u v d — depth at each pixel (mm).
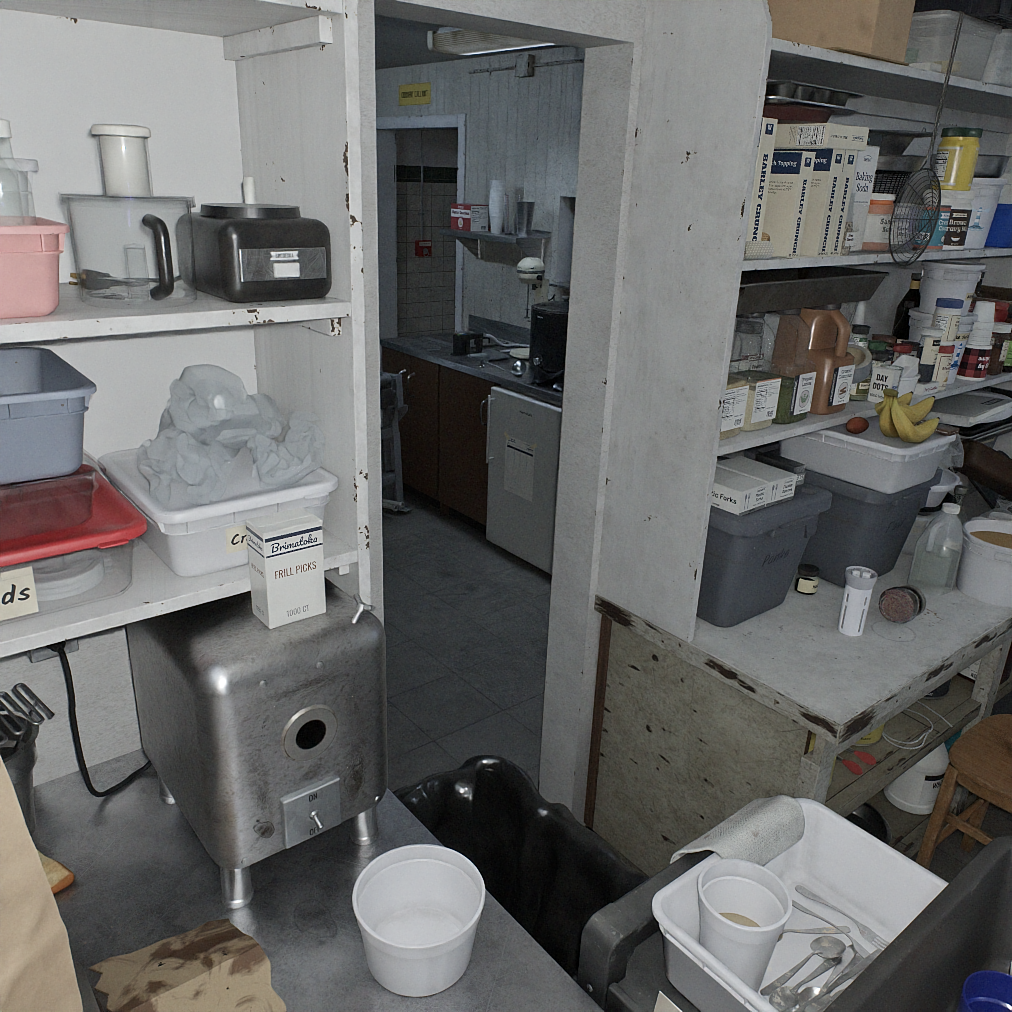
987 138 2820
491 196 4617
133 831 1360
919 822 2508
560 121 4334
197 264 1150
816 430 2105
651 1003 1104
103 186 1238
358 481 1260
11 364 1199
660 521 2022
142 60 1220
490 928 1211
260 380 1461
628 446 2055
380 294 6049
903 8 1807
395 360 4826
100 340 1298
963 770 2112
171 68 1246
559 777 2505
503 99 4631
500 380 4097
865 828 2475
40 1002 897
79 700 1459
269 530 1126
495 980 1133
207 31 1225
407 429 4872
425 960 1072
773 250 1782
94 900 1231
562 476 2228
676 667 2093
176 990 1033
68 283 1235
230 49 1261
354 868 1305
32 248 930
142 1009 1009
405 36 4085
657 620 2095
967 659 2092
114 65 1201
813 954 1161
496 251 4928
